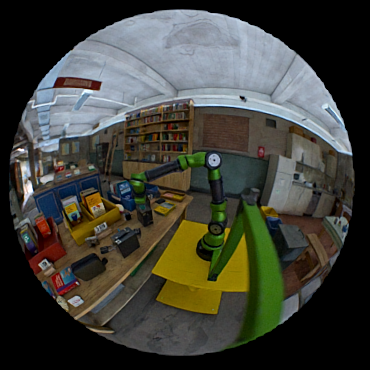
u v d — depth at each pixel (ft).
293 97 3.432
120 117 12.744
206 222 6.390
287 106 4.866
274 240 2.738
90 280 0.744
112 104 10.099
